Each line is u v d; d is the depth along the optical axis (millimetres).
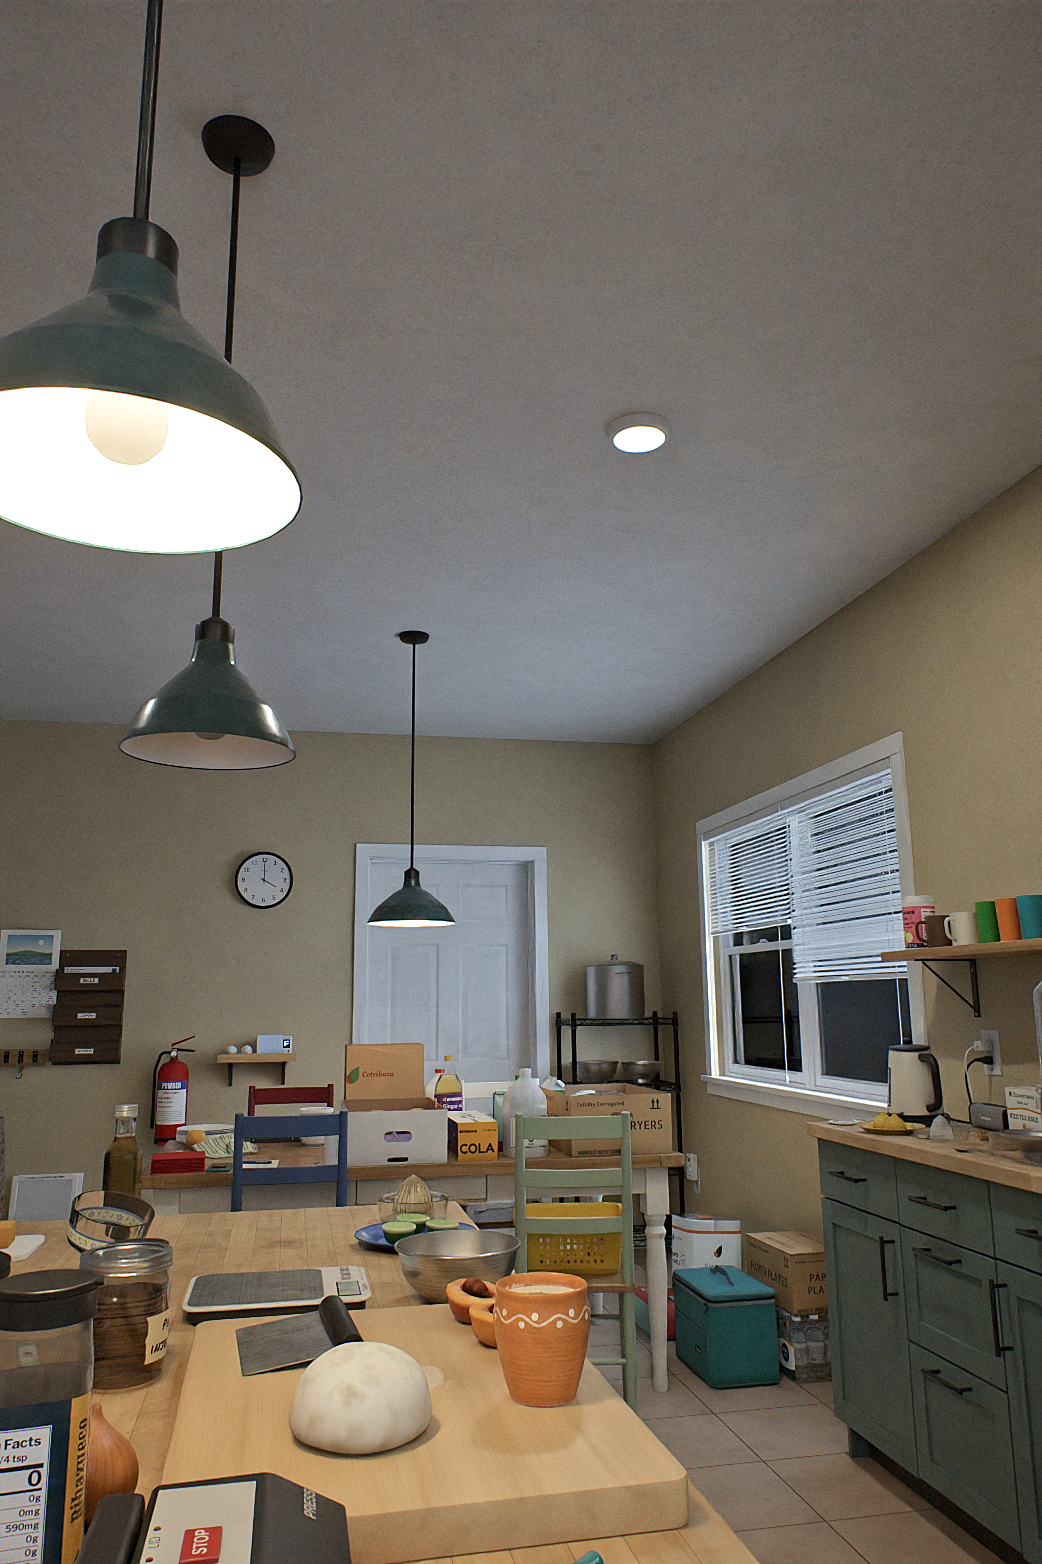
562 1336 910
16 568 3707
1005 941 2807
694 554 3651
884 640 3855
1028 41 1704
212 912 5663
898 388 2670
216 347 2474
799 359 2544
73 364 693
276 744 1757
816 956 4300
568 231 2113
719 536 3511
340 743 5976
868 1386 2967
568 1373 914
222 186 1988
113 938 5540
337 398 2688
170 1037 5502
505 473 3078
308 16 1648
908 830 3651
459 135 1877
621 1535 757
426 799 6011
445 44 1698
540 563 3712
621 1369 3866
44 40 1684
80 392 869
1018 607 3139
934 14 1655
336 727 5883
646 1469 788
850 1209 3075
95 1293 727
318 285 2264
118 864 5616
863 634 4000
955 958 3231
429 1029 5893
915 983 3571
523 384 2635
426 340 2456
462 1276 1302
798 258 2197
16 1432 671
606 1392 943
